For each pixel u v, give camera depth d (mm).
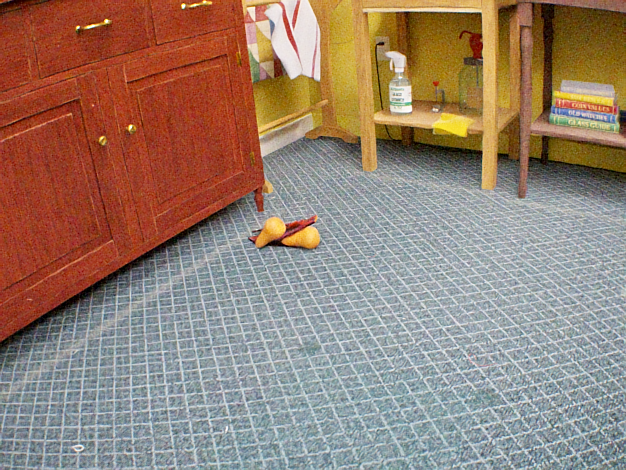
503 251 1557
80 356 1273
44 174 1214
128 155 1420
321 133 2708
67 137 1249
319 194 2075
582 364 1081
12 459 949
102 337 1343
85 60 1239
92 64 1262
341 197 2029
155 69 1435
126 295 1526
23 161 1157
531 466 864
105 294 1540
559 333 1188
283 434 1008
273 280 1534
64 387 1166
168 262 1688
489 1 1666
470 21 2156
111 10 1265
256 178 1898
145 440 1011
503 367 1113
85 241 1355
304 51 2139
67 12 1157
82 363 1247
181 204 1623
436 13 2226
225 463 950
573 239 1579
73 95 1235
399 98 2142
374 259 1589
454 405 1032
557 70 2034
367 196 2016
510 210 1802
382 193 2029
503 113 2125
